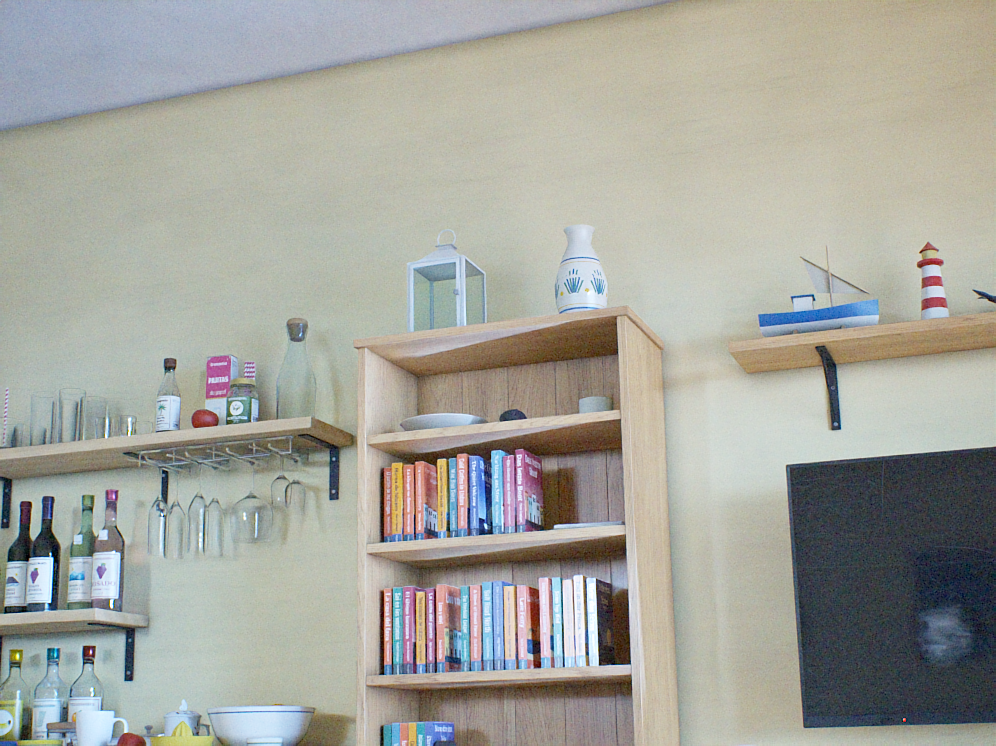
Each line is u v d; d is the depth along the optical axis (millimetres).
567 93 3687
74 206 4135
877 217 3347
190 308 3926
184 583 3744
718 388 3383
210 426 3606
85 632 3811
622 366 3140
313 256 3832
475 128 3754
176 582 3752
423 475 3317
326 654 3566
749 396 3354
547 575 3396
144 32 3739
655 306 3480
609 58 3669
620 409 3427
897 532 2996
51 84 4010
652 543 3174
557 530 3112
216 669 3658
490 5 3643
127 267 4026
